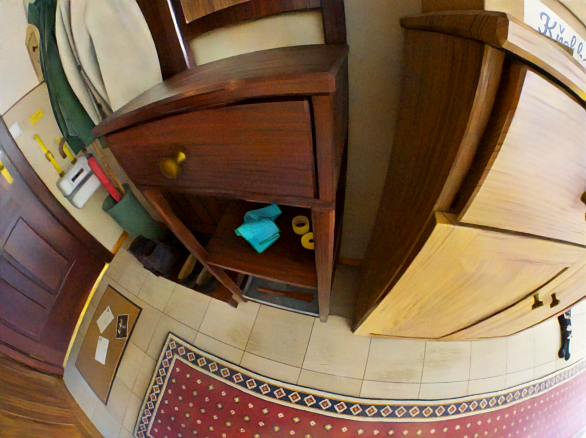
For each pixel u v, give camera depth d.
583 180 0.054
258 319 0.857
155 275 1.046
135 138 0.245
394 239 0.350
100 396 0.545
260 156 0.221
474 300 0.273
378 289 0.416
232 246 0.617
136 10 0.215
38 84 0.396
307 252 0.571
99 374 0.636
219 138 0.214
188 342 0.799
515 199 0.113
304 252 0.572
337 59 0.165
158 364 0.718
